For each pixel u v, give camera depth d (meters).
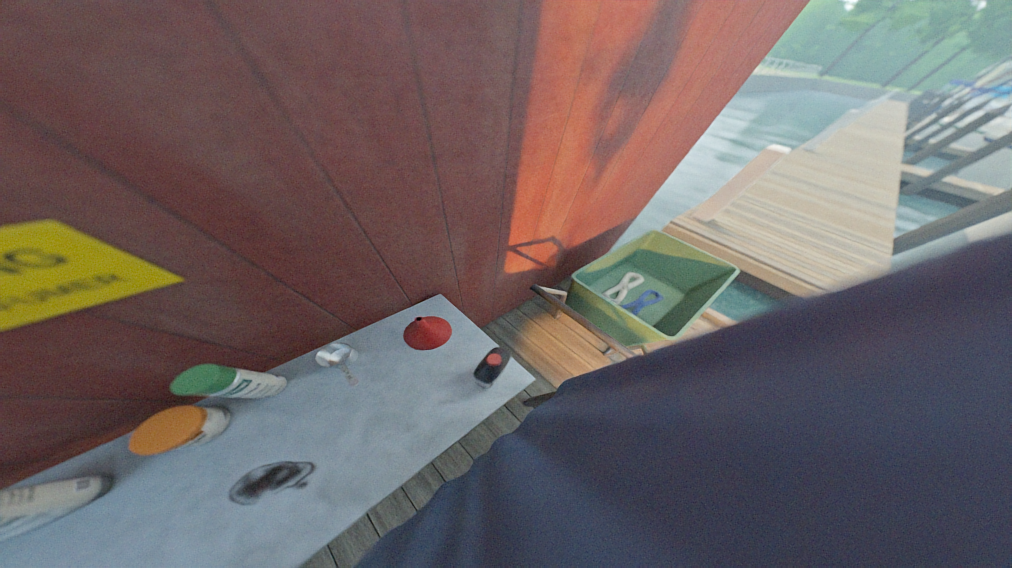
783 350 0.147
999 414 0.059
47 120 0.215
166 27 0.214
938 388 0.074
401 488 1.025
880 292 0.123
